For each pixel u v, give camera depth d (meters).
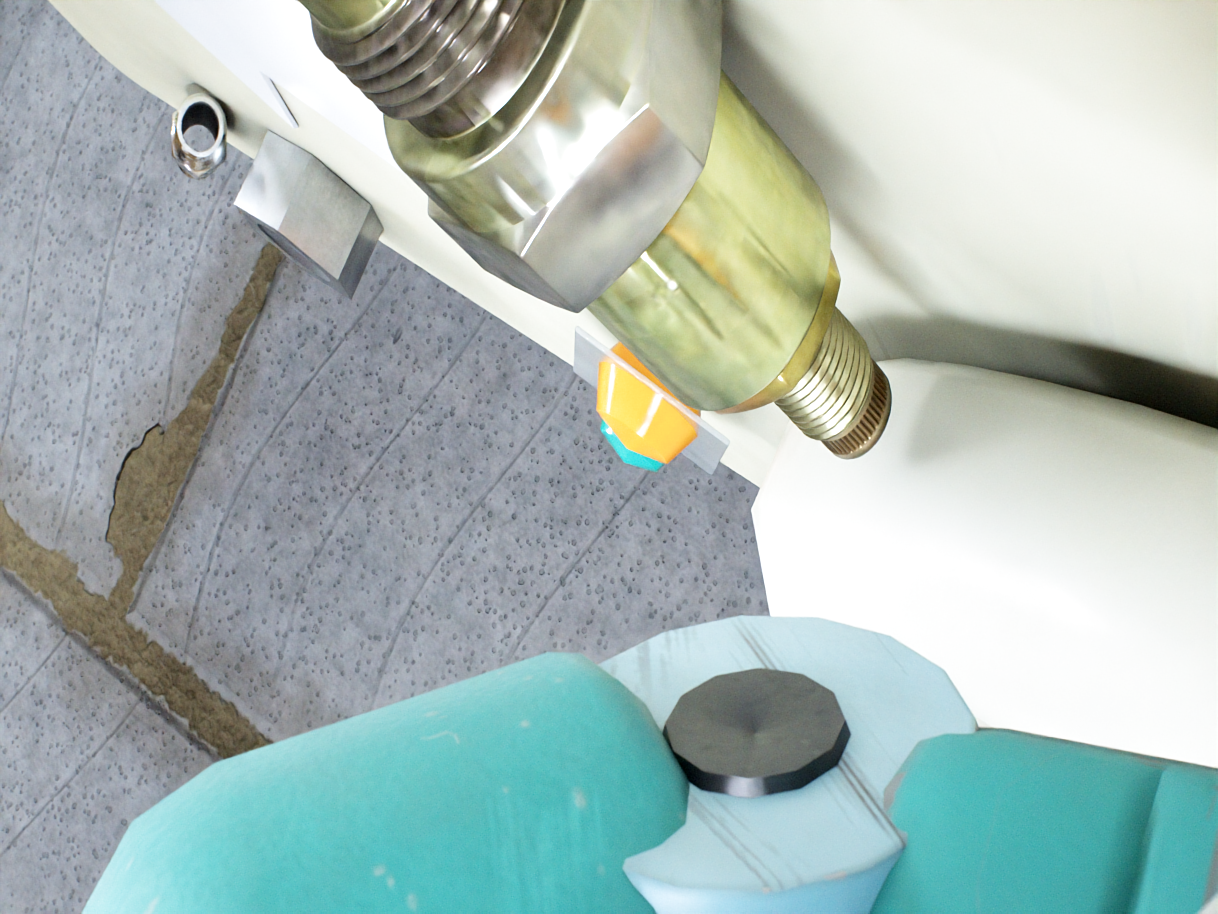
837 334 0.248
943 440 0.254
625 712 0.075
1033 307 0.245
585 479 0.883
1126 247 0.210
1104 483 0.226
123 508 0.965
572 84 0.203
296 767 0.073
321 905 0.068
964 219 0.235
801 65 0.227
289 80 0.416
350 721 0.077
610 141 0.207
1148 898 0.067
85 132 1.029
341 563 0.915
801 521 0.283
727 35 0.234
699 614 0.849
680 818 0.073
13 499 0.989
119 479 0.969
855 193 0.252
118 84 1.028
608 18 0.205
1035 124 0.199
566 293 0.216
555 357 0.902
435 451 0.912
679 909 0.070
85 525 0.970
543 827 0.071
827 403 0.250
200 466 0.955
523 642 0.875
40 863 0.934
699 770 0.074
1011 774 0.072
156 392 0.974
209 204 0.989
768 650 0.082
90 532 0.968
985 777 0.072
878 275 0.275
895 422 0.265
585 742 0.074
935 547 0.247
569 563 0.876
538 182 0.208
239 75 0.447
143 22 0.477
